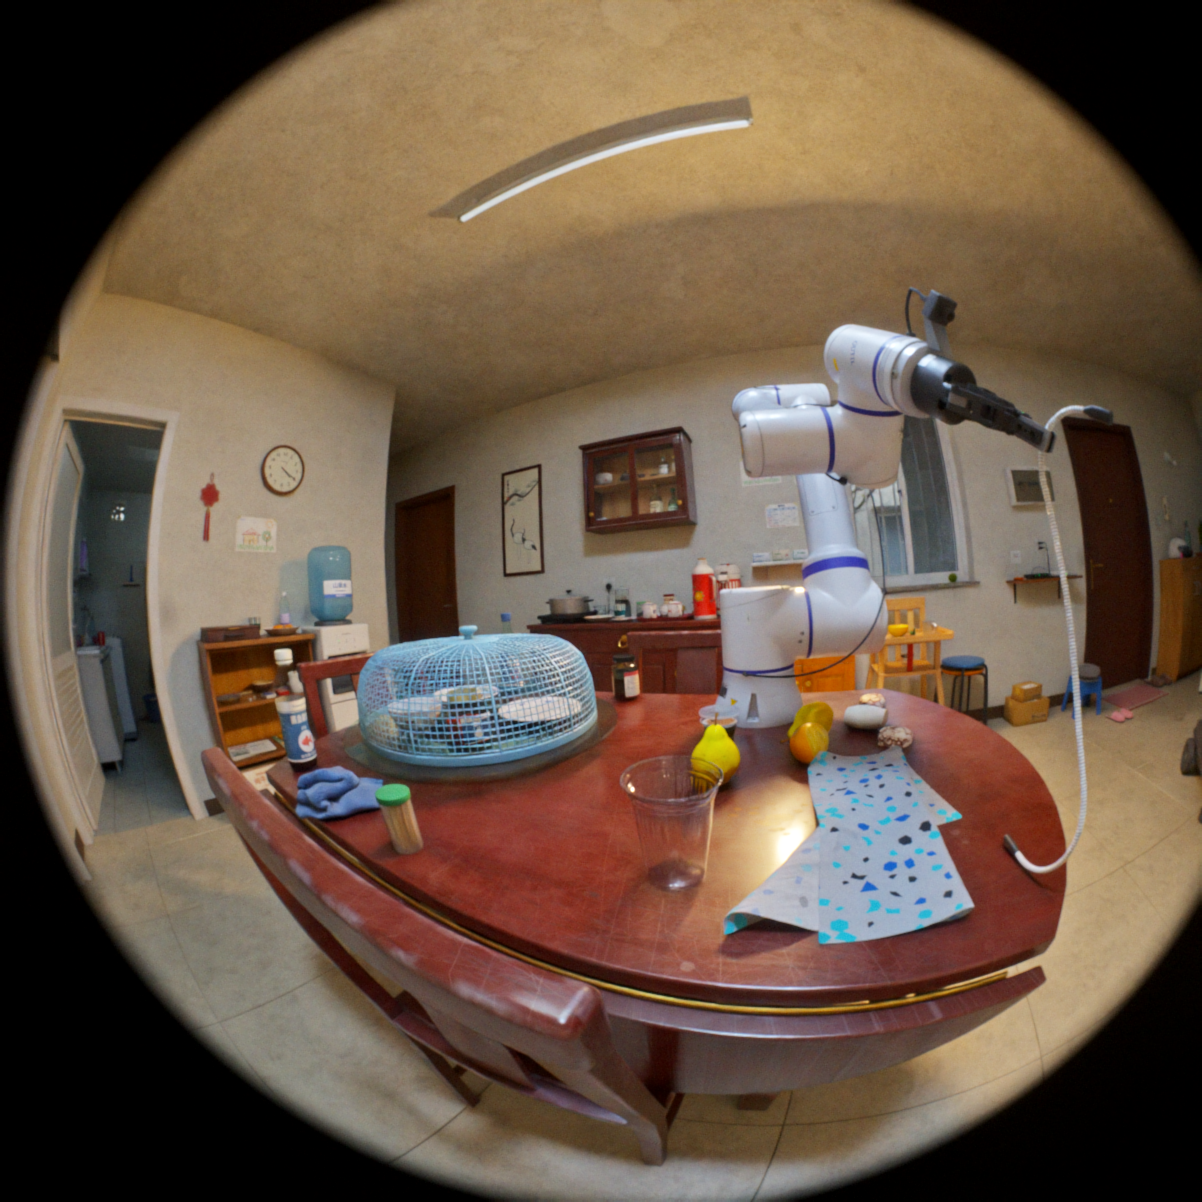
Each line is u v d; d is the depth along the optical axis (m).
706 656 1.175
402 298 1.528
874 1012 0.132
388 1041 0.312
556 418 3.019
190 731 0.959
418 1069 0.257
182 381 0.861
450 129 0.604
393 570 3.705
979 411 0.259
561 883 0.326
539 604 3.066
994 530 1.962
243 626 1.217
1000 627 1.948
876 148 0.671
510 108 0.581
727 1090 0.140
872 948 0.185
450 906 0.269
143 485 1.524
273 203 0.525
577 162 0.882
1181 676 0.927
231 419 1.242
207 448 1.126
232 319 1.022
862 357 0.398
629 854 0.380
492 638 0.801
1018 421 0.236
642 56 0.403
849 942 0.200
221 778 0.170
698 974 0.199
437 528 3.608
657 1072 0.164
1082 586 1.670
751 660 0.785
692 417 2.653
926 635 1.627
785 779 0.526
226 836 0.837
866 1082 0.205
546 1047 0.065
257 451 1.447
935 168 0.648
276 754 1.258
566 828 0.437
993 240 0.907
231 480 1.306
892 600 2.093
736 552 2.567
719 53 0.370
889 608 2.100
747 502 2.539
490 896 0.294
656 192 1.116
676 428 2.399
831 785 0.477
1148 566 1.340
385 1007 0.234
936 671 1.737
